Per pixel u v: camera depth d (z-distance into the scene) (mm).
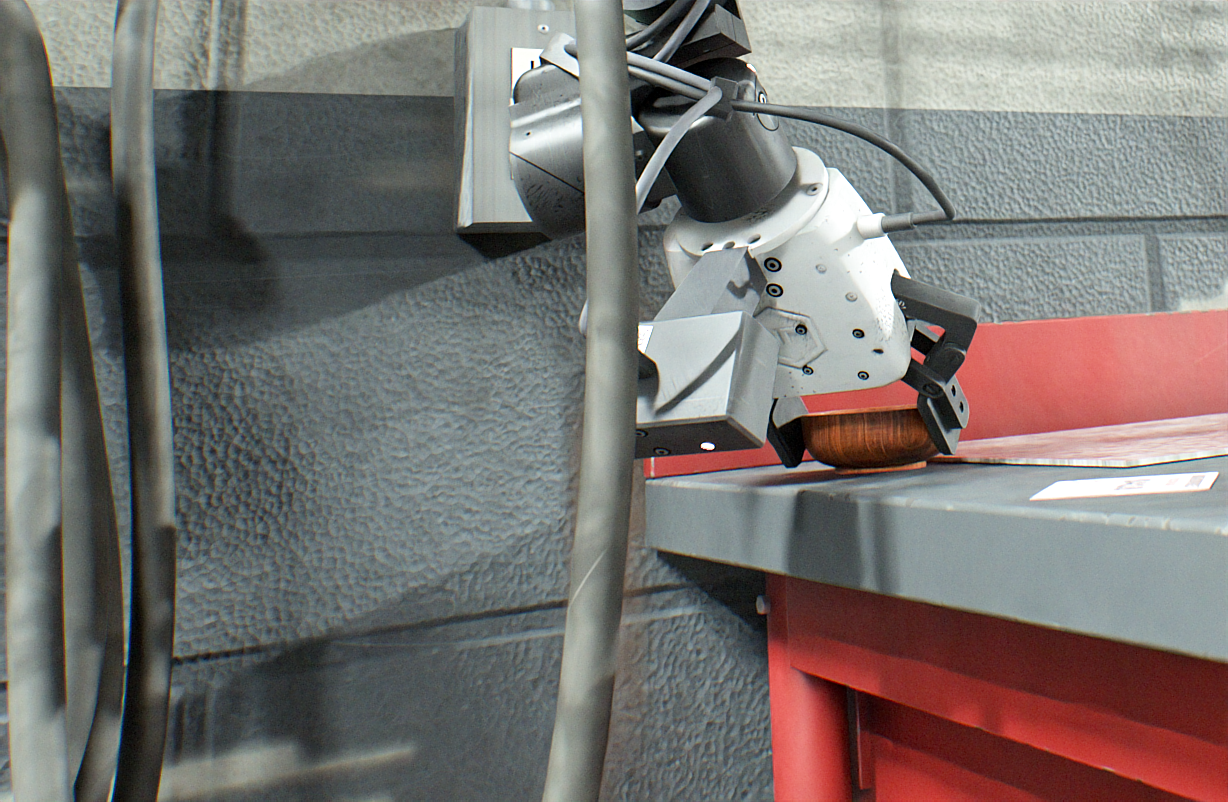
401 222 794
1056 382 959
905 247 946
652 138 619
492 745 752
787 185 662
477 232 804
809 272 644
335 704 721
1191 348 1021
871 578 578
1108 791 601
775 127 639
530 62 794
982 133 998
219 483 721
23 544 528
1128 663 513
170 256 735
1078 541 460
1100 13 1077
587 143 512
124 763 628
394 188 796
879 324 657
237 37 777
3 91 576
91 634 560
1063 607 465
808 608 740
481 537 774
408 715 736
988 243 978
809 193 651
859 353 666
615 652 477
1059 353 965
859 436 711
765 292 654
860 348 665
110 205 728
